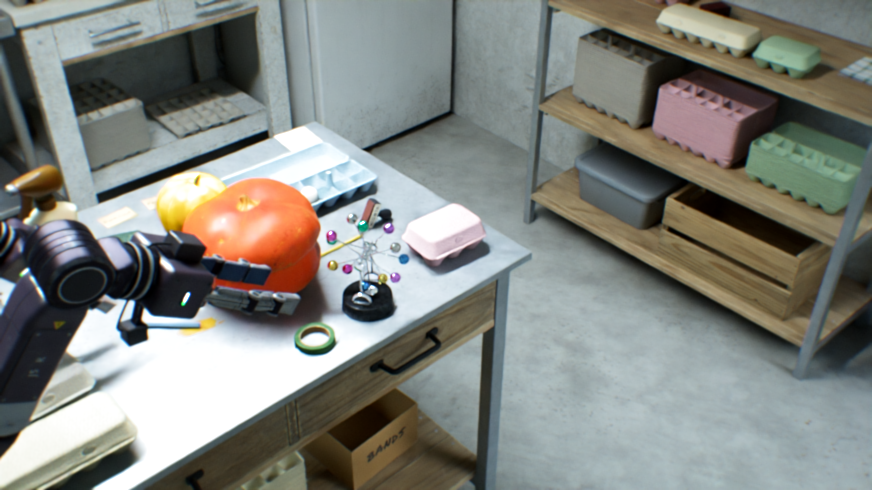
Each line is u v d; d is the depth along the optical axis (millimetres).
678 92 2979
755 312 2969
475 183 3813
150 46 3887
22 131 3051
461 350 3007
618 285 3289
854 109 2460
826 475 2634
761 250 2879
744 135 2884
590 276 3327
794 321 2938
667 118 3009
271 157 2239
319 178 2115
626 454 2673
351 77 3714
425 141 4082
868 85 2568
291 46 3662
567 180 3581
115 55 3801
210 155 3959
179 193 1863
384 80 3847
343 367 1681
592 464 2642
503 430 2736
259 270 1196
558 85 3735
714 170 2932
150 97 3991
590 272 3346
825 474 2637
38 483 1406
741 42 2664
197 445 1518
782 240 3190
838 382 2925
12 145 3608
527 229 3556
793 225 2710
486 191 3766
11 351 970
